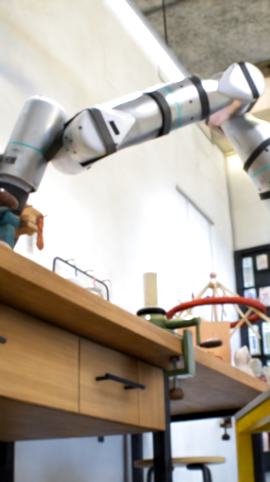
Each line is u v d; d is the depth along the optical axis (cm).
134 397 145.3
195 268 378.1
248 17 391.2
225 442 362.8
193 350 151.4
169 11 386.4
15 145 124.9
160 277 327.6
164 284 330.4
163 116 126.0
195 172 418.7
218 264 420.2
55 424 139.5
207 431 341.0
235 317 429.7
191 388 192.6
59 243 245.8
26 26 257.5
